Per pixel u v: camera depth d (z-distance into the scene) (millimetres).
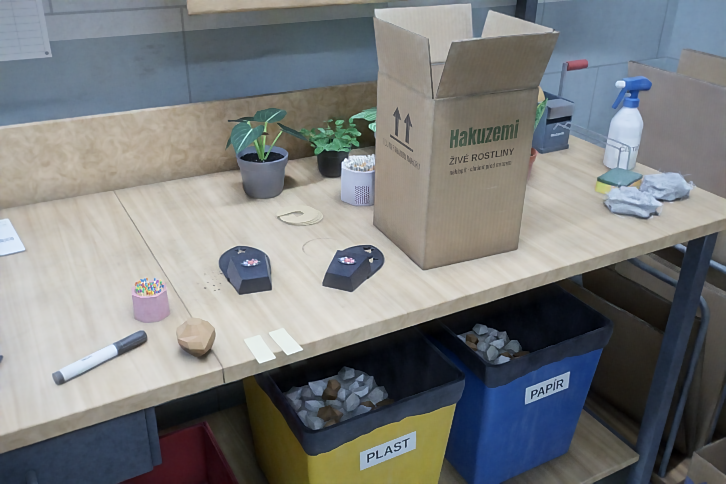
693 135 1993
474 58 1071
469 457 1688
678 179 1535
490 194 1230
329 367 1802
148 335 1051
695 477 1773
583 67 1798
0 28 1344
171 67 1536
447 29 1295
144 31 1479
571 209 1481
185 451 1659
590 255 1304
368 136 1780
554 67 2081
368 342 1802
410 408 1405
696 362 1772
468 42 1043
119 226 1364
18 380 954
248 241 1321
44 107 1445
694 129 1983
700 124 1959
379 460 1437
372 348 1785
